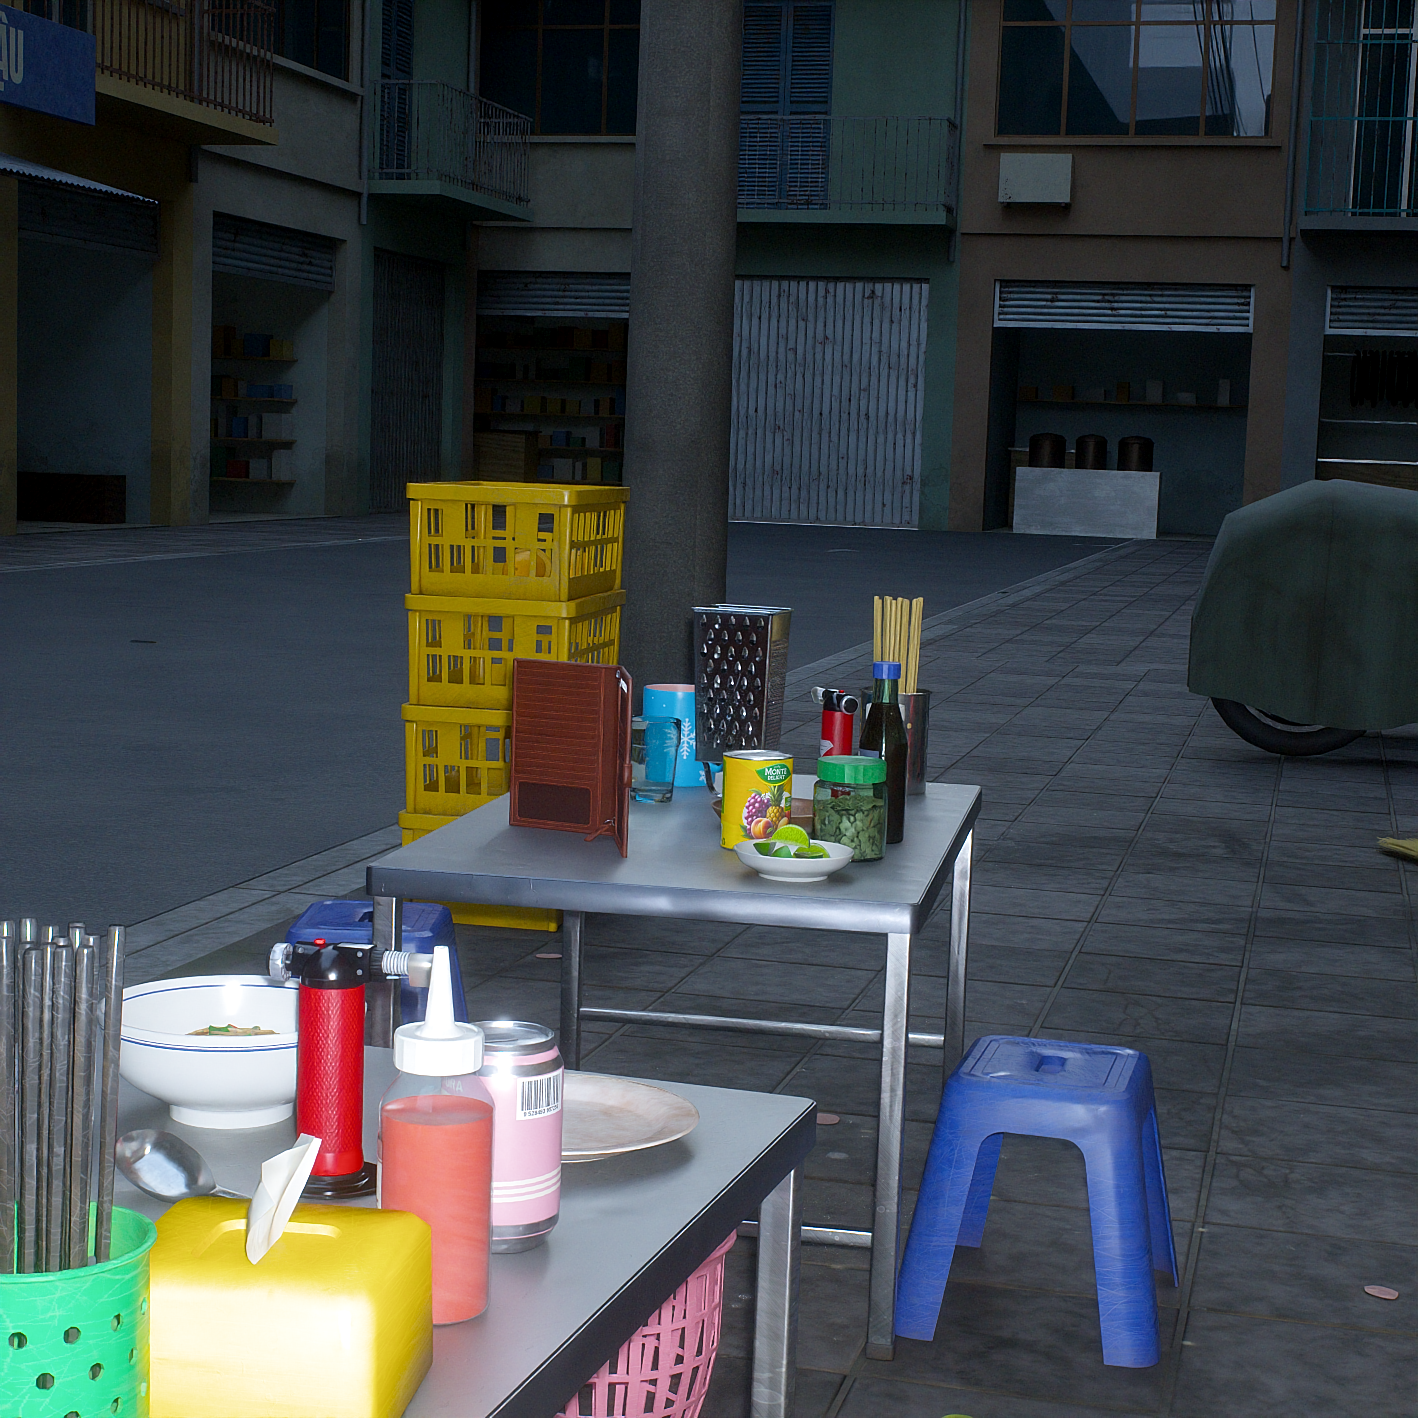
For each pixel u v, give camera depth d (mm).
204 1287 1022
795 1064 3522
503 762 4376
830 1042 3655
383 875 2425
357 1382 1016
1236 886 5113
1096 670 10074
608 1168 1454
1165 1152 3139
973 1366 2385
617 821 2621
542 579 4329
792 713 8077
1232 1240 2794
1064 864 5308
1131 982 4143
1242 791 6572
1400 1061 3671
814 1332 2462
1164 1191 2606
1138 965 4282
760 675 2907
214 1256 1069
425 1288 1112
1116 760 7141
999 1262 2691
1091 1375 2372
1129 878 5158
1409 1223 2886
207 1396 1021
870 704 2783
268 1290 1020
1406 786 6790
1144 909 4812
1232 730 8037
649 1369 2182
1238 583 7118
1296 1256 2746
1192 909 4832
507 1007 3806
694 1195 1408
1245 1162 3107
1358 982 4213
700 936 4401
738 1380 2327
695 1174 1449
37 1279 871
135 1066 1479
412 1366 1089
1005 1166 3053
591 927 4444
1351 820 6120
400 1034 1188
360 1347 1015
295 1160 1068
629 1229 1344
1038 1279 2641
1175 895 4983
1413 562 6970
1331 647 7111
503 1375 1129
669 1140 1458
